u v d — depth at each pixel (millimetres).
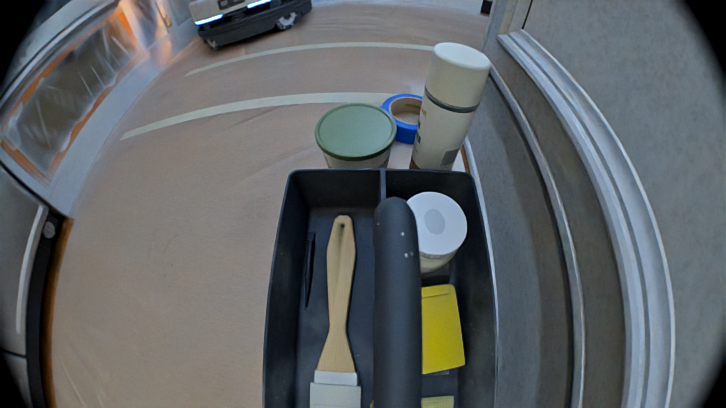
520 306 208
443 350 226
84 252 303
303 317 270
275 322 208
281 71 534
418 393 79
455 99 207
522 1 142
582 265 119
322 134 309
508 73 209
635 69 55
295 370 236
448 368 216
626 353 58
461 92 198
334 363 230
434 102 226
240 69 569
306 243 312
